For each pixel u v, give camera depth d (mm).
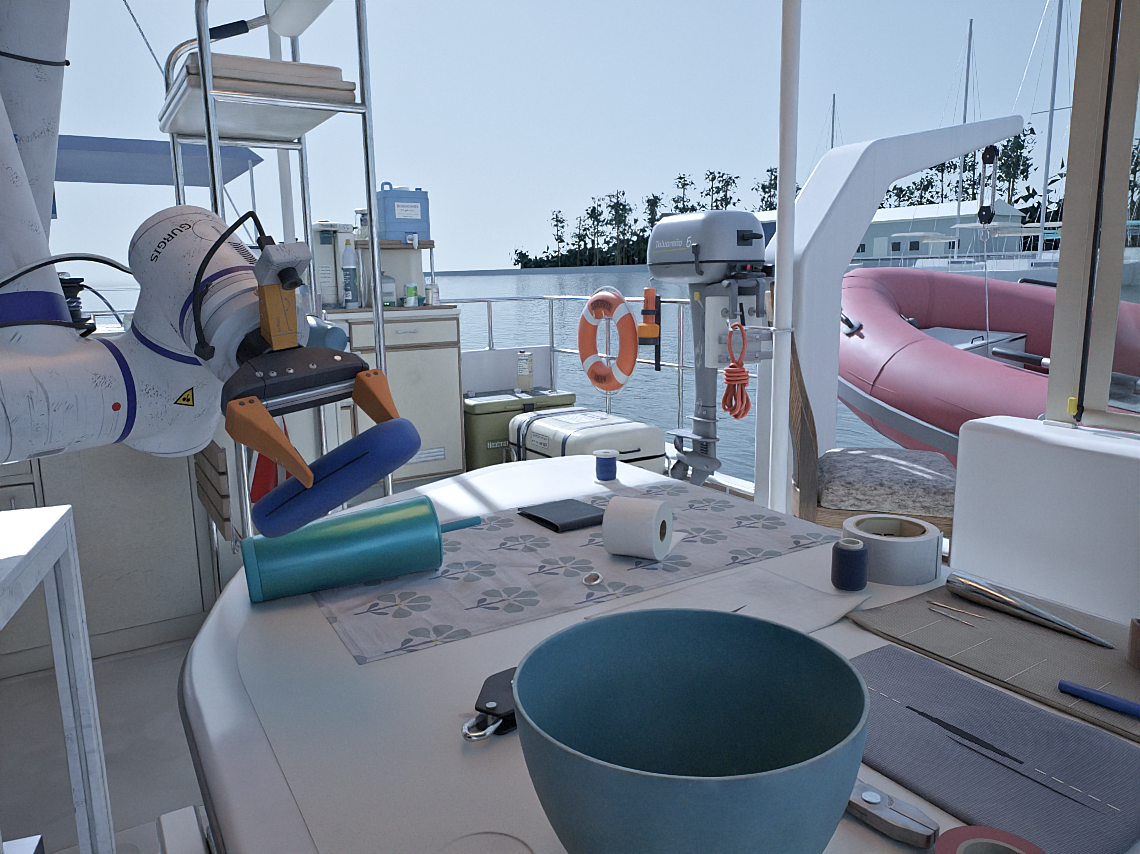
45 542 1079
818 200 2893
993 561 1330
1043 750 561
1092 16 1200
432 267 4156
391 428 623
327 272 3953
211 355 686
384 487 2028
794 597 837
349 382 709
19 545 1031
